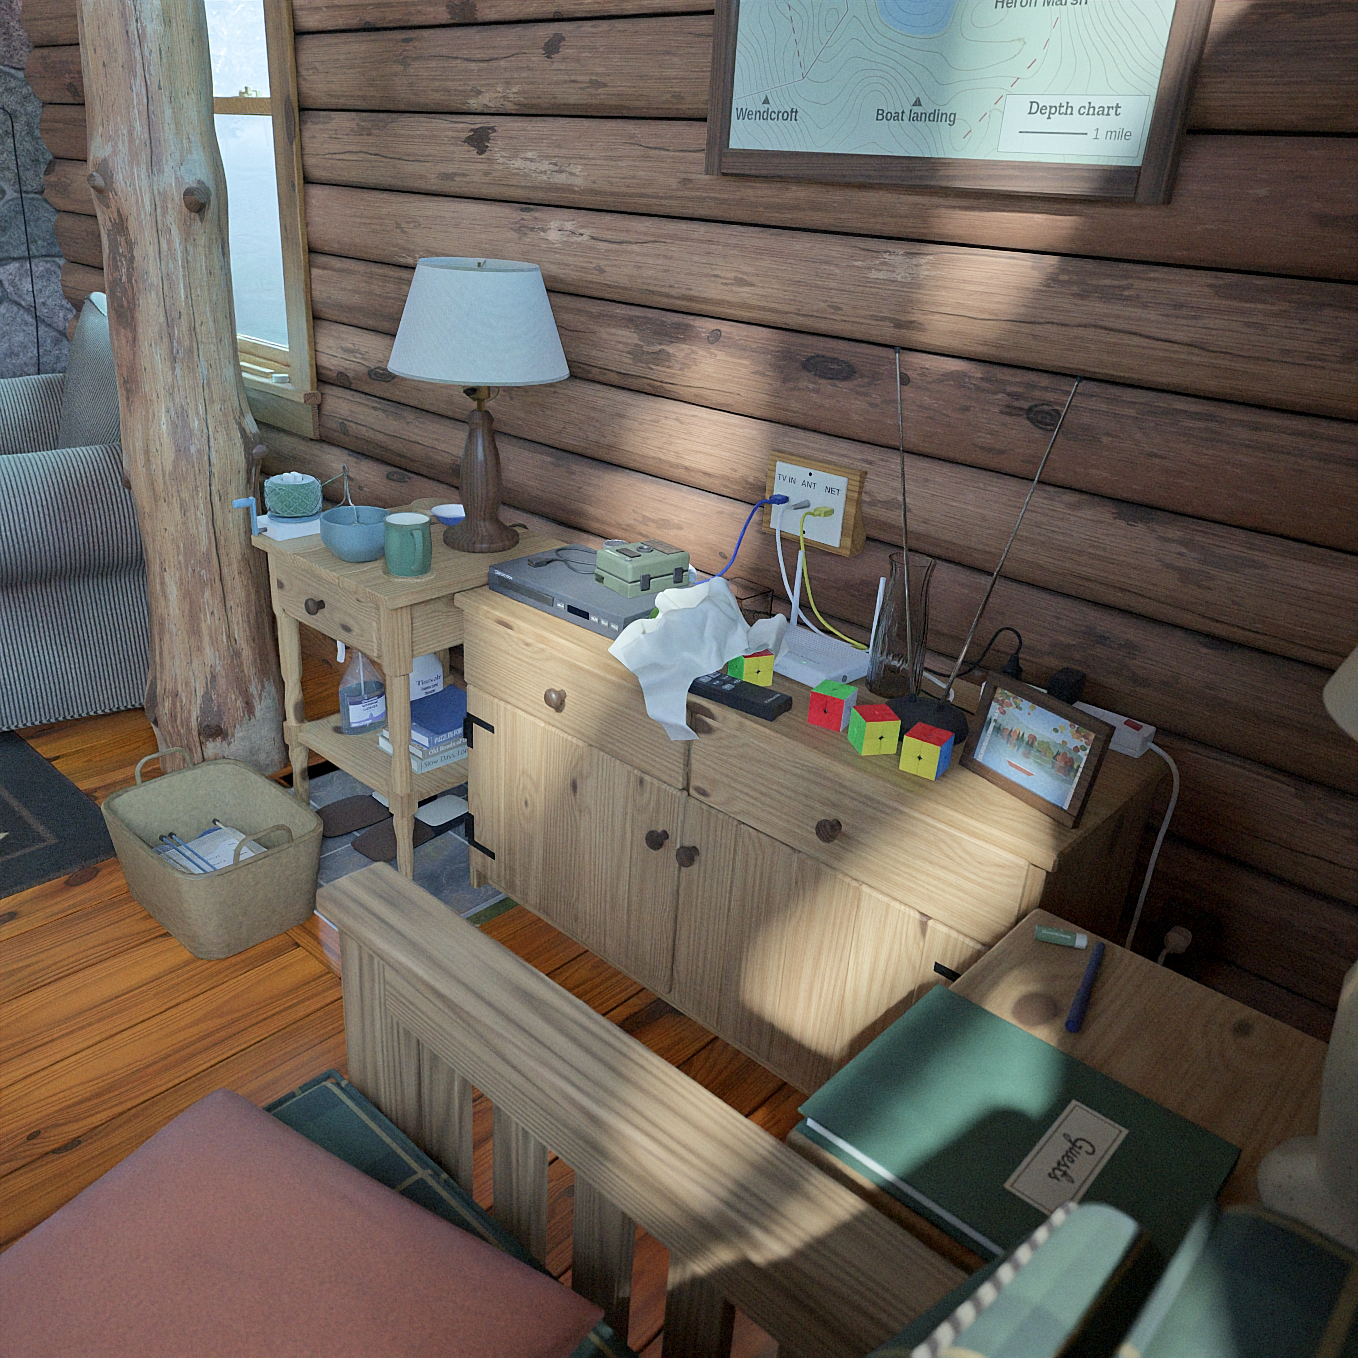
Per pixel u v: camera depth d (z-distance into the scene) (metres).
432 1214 0.870
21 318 3.676
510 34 2.046
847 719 1.537
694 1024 1.855
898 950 1.457
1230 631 1.477
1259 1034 1.016
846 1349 0.752
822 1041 1.597
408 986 1.043
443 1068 1.056
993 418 1.607
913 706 1.538
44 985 1.851
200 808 2.172
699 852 1.668
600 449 2.176
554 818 1.893
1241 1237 0.457
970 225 1.565
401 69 2.255
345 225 2.511
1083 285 1.473
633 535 2.172
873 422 1.740
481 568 2.054
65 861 2.154
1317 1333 0.416
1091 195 1.408
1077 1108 0.888
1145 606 1.544
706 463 1.988
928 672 1.734
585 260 2.046
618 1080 0.870
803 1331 0.778
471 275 1.892
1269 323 1.333
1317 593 1.383
